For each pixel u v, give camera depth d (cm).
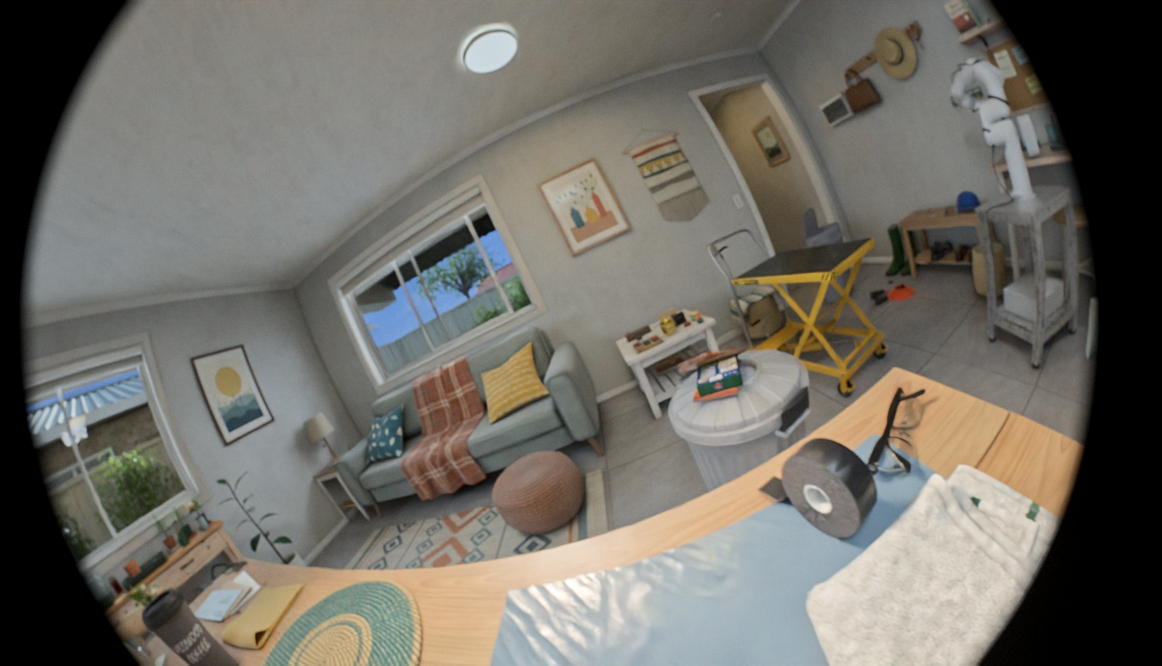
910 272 137.9
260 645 15.0
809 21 118.3
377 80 111.9
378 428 222.0
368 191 208.8
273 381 203.4
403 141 175.9
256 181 115.0
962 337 66.1
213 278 150.1
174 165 58.2
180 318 123.5
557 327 250.1
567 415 167.3
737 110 286.2
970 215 66.1
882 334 101.6
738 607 14.3
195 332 136.0
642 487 132.2
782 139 245.0
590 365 252.9
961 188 75.8
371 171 186.7
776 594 13.5
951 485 7.7
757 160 307.5
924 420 15.7
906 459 14.6
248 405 167.9
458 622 22.3
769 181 307.0
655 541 25.3
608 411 231.6
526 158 231.0
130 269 66.0
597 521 122.5
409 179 228.9
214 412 134.0
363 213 235.7
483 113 191.6
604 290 243.1
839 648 5.9
